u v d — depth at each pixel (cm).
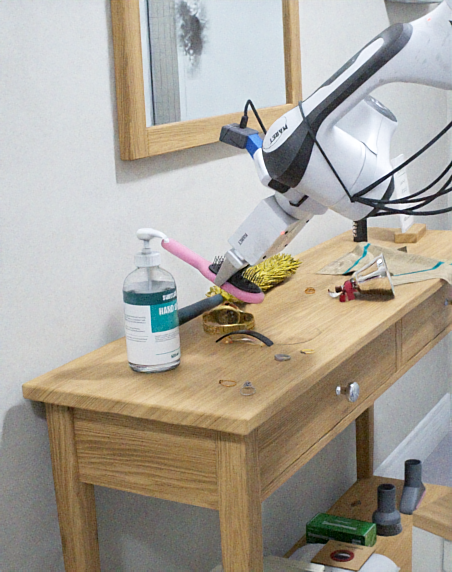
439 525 93.4
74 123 143.1
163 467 129.7
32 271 137.1
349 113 135.0
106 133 150.0
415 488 223.2
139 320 133.4
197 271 176.2
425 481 283.5
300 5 205.9
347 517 221.3
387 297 169.0
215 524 188.1
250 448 123.5
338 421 149.4
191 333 153.6
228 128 146.1
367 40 239.8
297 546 209.4
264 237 144.0
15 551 137.1
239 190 187.8
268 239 143.8
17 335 135.2
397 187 211.2
